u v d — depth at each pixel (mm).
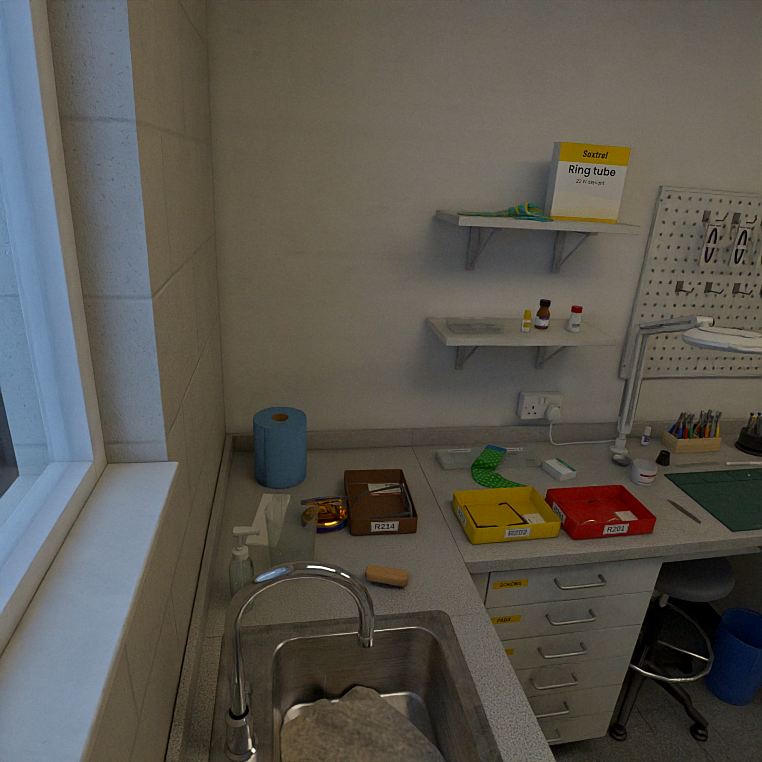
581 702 1604
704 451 1891
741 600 2125
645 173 1626
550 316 1749
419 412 1796
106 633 527
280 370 1658
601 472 1720
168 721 798
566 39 1448
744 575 2112
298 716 1061
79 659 497
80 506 711
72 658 497
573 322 1600
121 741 568
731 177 1679
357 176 1489
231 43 1320
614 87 1517
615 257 1712
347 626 1080
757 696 1982
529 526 1358
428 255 1606
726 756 1759
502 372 1794
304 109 1404
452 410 1815
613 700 1629
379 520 1344
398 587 1195
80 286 721
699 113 1586
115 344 762
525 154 1545
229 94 1361
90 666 491
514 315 1726
